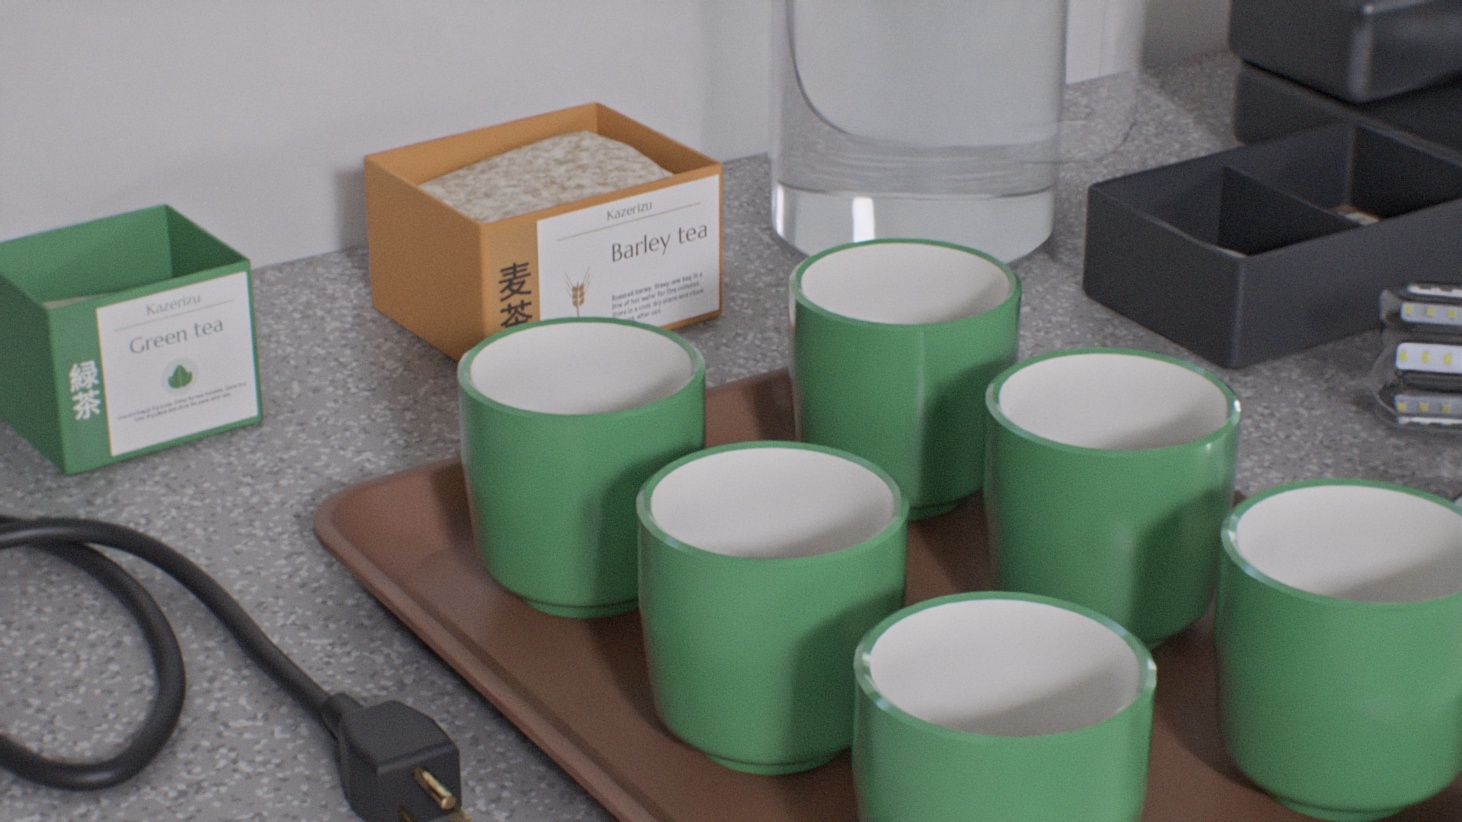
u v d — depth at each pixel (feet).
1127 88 4.444
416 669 2.909
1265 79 4.094
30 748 2.779
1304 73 4.017
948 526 3.158
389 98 3.894
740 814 2.660
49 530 3.075
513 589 2.944
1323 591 2.748
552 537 2.885
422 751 2.631
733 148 4.234
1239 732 2.627
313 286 3.767
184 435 3.356
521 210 3.542
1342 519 2.715
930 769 2.333
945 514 3.183
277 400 3.463
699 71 4.150
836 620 2.601
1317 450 3.344
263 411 3.436
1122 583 2.816
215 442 3.363
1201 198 3.794
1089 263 3.708
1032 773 2.313
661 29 4.088
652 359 3.023
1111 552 2.798
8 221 3.665
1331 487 2.701
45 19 3.591
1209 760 2.741
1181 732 2.785
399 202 3.571
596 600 2.923
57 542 3.101
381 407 3.446
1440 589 2.693
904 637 2.490
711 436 3.305
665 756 2.748
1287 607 2.524
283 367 3.546
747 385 3.336
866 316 3.253
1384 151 3.859
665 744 2.766
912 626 2.492
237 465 3.311
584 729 2.790
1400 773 2.576
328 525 3.028
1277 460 3.321
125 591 3.006
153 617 2.951
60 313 3.205
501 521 2.905
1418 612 2.495
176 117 3.736
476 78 3.956
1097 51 4.544
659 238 3.577
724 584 2.578
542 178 3.611
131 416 3.304
